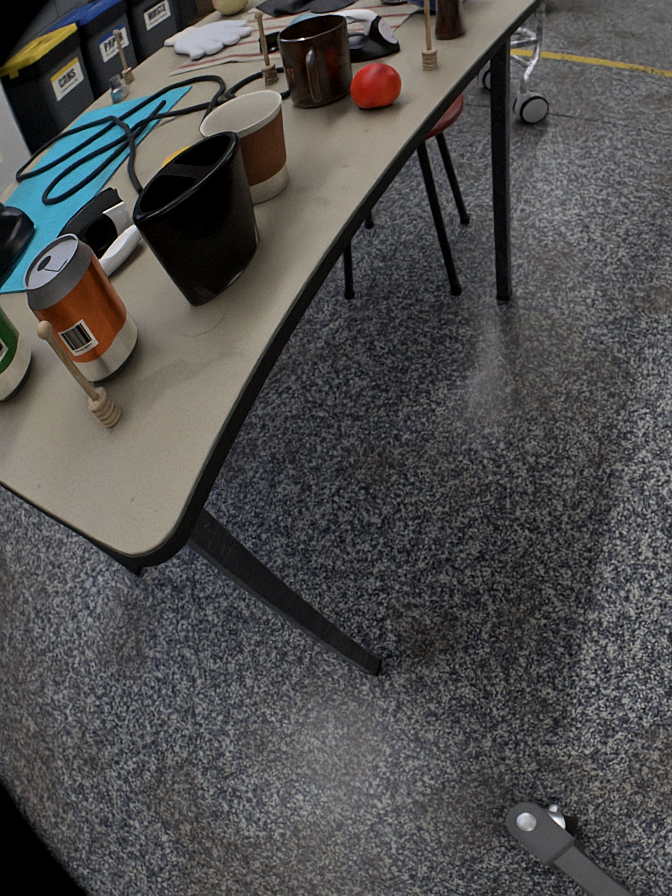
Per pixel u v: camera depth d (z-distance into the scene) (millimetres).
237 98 444
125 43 1693
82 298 309
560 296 1445
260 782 822
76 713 802
